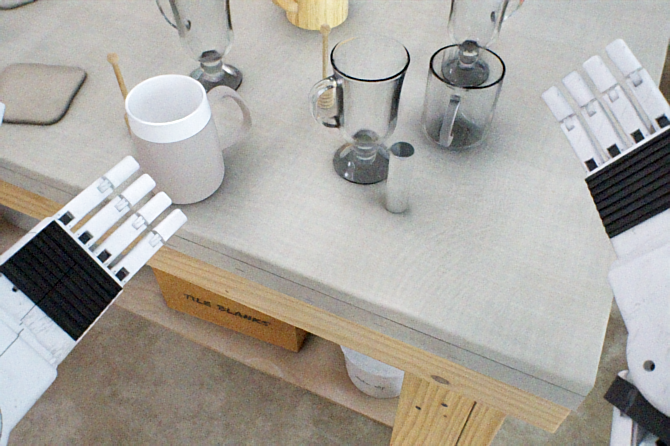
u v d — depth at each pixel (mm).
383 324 591
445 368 605
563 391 540
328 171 675
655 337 363
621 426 382
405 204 629
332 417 1380
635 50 820
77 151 695
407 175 592
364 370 1050
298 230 622
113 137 710
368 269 592
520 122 728
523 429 1364
